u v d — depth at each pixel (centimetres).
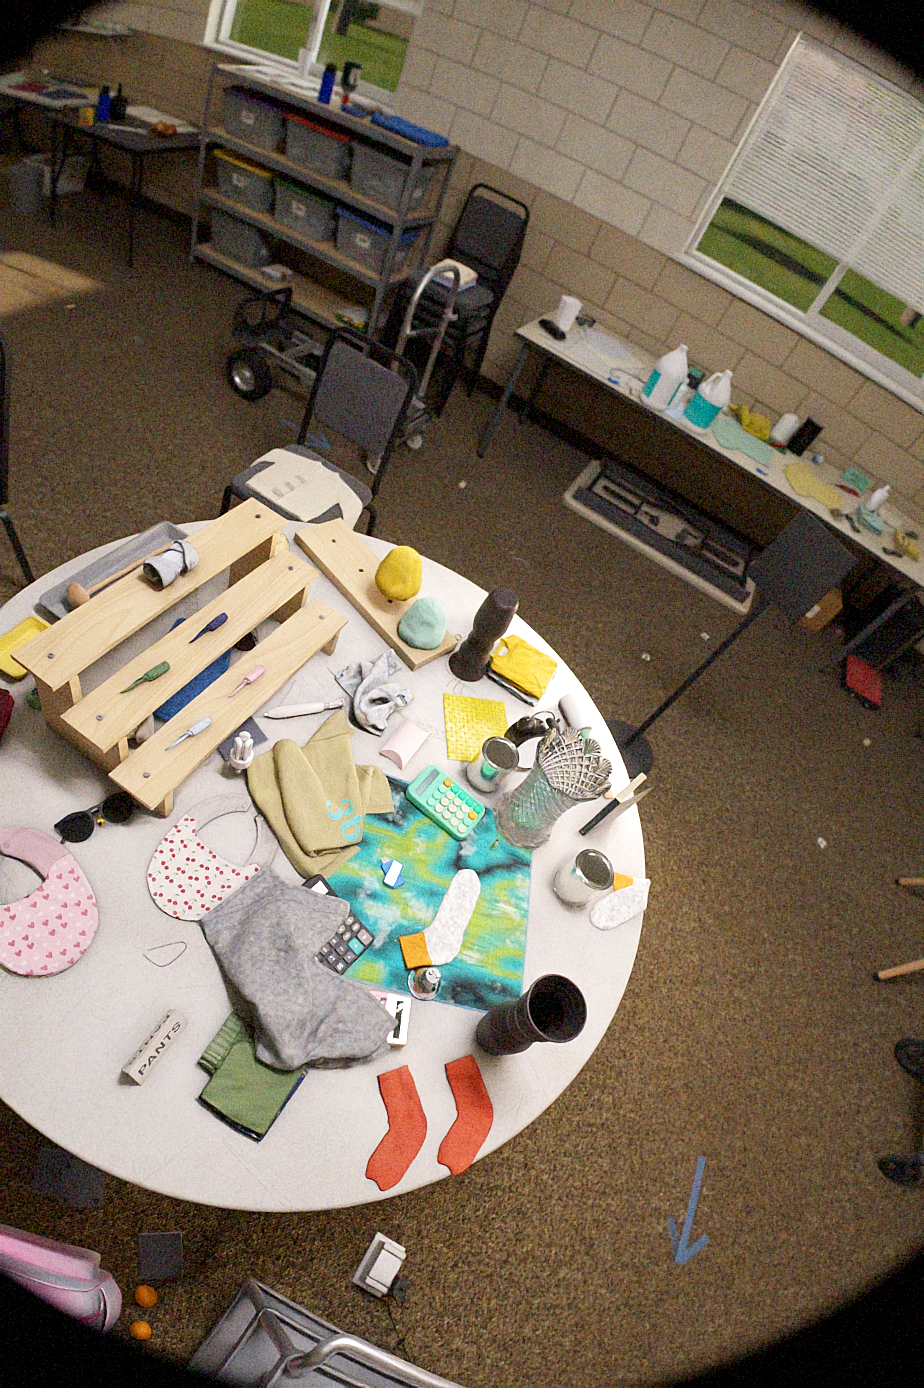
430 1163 96.2
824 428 341.0
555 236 346.2
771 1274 158.3
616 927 132.8
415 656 156.5
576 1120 173.4
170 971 101.7
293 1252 134.9
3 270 342.5
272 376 354.4
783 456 329.1
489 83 311.6
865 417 327.7
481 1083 105.8
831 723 324.9
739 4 241.0
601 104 296.6
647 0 257.3
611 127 301.3
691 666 315.1
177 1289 122.3
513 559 321.6
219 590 153.6
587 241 340.5
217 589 153.6
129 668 113.9
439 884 126.2
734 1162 177.5
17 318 317.2
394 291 407.7
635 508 379.5
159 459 283.9
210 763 126.3
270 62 354.1
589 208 329.8
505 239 335.9
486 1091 105.3
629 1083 184.2
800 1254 163.8
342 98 333.4
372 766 134.8
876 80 236.1
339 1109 97.2
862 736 327.3
